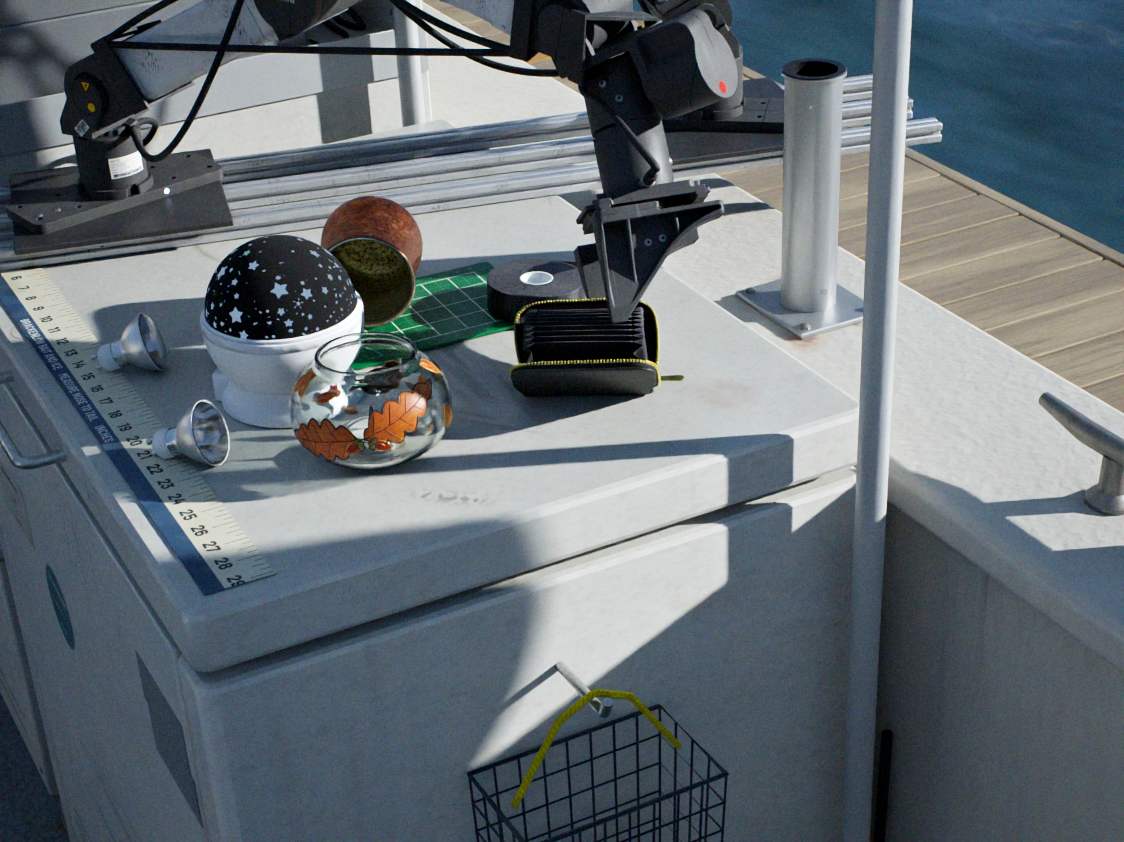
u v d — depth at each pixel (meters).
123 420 1.512
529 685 1.448
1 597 2.177
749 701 1.572
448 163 1.910
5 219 1.821
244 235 1.813
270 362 1.455
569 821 1.534
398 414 1.385
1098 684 1.421
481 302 1.668
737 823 1.633
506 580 1.412
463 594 1.398
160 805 1.587
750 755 1.602
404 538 1.351
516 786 1.478
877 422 1.436
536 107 2.271
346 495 1.404
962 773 1.622
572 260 1.747
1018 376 1.654
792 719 1.607
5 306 1.701
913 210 4.332
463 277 1.714
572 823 1.523
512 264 1.675
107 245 1.785
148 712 1.510
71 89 1.751
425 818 1.457
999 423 1.585
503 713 1.448
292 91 2.046
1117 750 1.423
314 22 1.594
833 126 1.675
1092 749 1.450
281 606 1.306
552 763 1.496
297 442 1.475
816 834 1.690
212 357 1.487
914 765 1.689
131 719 1.595
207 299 1.475
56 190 1.837
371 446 1.387
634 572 1.448
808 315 1.756
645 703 1.516
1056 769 1.499
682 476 1.428
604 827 1.403
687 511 1.446
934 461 1.536
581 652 1.458
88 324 1.666
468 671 1.413
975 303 3.908
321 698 1.358
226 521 1.376
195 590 1.304
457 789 1.460
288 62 2.029
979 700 1.568
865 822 1.639
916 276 4.039
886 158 1.328
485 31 5.549
